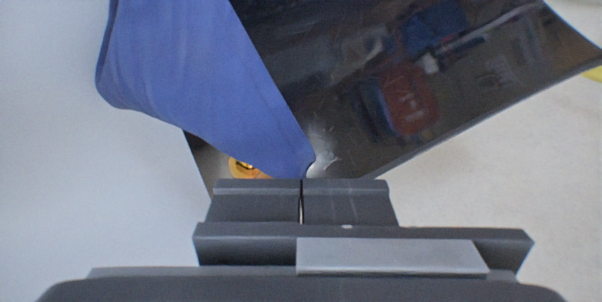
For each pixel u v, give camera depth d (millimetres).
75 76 306
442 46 310
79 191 367
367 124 268
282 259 77
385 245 71
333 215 83
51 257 348
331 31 298
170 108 234
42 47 279
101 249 354
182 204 391
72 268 342
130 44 256
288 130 191
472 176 463
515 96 300
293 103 265
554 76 314
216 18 218
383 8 317
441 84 293
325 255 68
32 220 354
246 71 207
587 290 377
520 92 303
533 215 428
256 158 200
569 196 451
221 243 74
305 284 63
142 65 248
